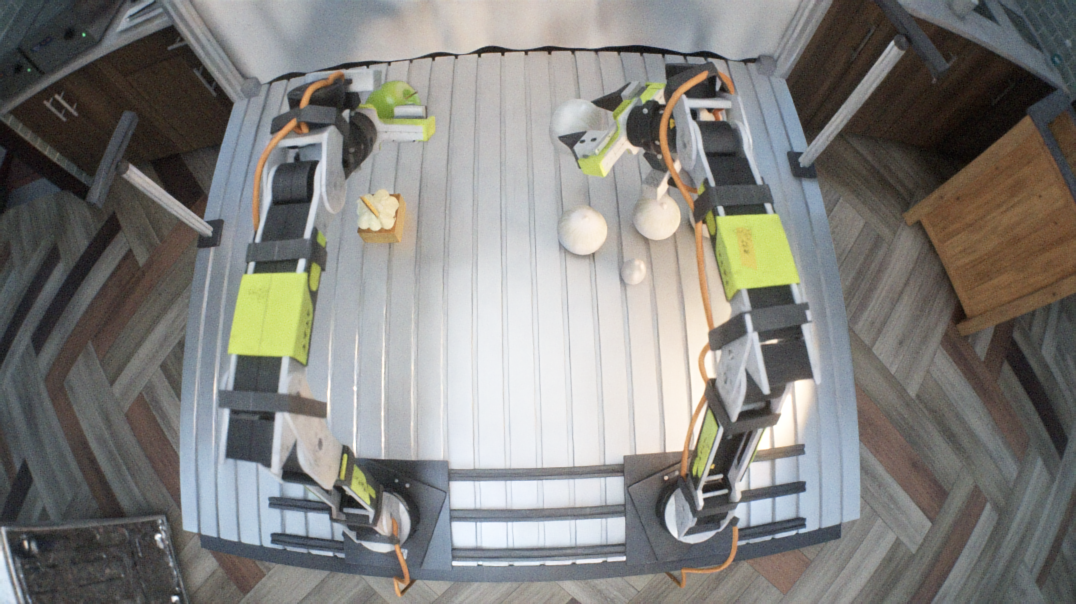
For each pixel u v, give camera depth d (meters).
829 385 0.826
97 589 0.928
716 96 0.540
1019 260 1.191
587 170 0.607
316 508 0.769
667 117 0.489
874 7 1.067
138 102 1.373
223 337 0.864
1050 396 1.510
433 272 0.890
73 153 1.537
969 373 1.569
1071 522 1.300
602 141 0.594
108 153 0.570
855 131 1.744
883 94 1.470
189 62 1.259
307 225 0.423
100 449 1.535
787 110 0.980
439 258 0.896
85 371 1.622
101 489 1.489
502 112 0.988
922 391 1.561
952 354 1.594
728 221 0.447
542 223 0.910
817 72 1.430
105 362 1.633
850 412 0.811
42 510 1.437
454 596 1.432
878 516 1.448
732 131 0.481
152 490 1.501
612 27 0.960
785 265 0.429
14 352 1.645
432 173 0.940
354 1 0.834
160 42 1.127
